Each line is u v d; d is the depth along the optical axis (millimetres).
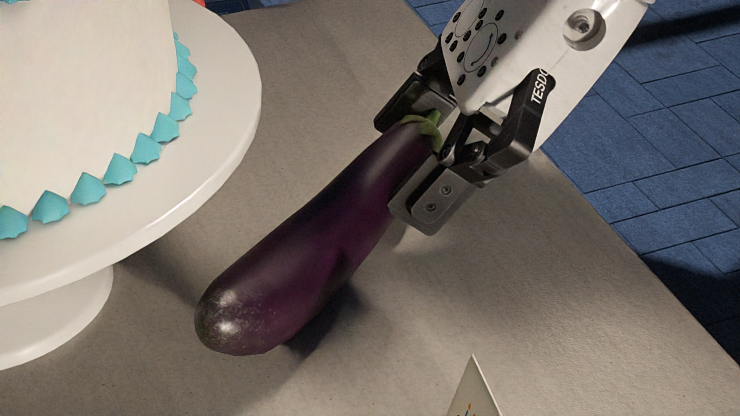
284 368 607
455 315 634
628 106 2513
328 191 655
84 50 507
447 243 681
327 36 876
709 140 2403
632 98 2537
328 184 667
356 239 637
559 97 631
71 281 500
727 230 2177
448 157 637
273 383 599
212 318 564
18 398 597
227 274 590
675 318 626
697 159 2353
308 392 593
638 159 2360
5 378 608
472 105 633
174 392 596
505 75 624
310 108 800
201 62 625
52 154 513
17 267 497
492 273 659
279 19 899
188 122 580
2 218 510
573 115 2492
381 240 686
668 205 2239
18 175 508
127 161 542
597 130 2445
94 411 588
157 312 644
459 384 544
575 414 575
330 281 615
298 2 920
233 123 578
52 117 507
